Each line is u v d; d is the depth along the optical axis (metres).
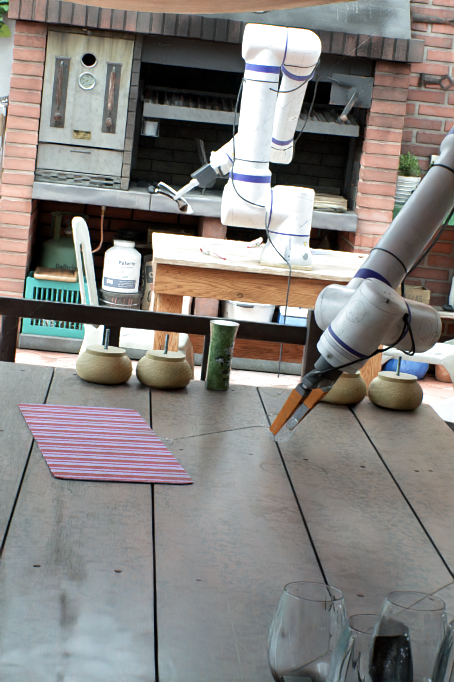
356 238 8.293
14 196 8.168
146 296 8.475
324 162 8.929
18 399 3.305
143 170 8.889
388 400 3.609
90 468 2.795
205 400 3.500
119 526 2.477
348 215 8.226
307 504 2.727
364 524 2.640
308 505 2.721
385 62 8.149
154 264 6.361
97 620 2.049
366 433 3.350
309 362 4.141
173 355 3.597
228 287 6.042
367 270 3.258
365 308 3.031
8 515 2.469
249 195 6.035
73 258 8.549
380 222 8.289
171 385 3.563
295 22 8.158
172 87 8.818
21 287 8.249
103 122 8.140
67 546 2.346
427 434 3.400
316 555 2.448
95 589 2.168
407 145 8.676
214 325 3.607
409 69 8.161
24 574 2.199
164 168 8.888
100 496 2.636
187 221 8.943
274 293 6.055
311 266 6.103
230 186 6.063
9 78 8.902
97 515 2.524
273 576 2.308
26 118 8.110
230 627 2.074
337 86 8.153
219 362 3.617
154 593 2.219
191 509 2.615
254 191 6.035
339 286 3.263
